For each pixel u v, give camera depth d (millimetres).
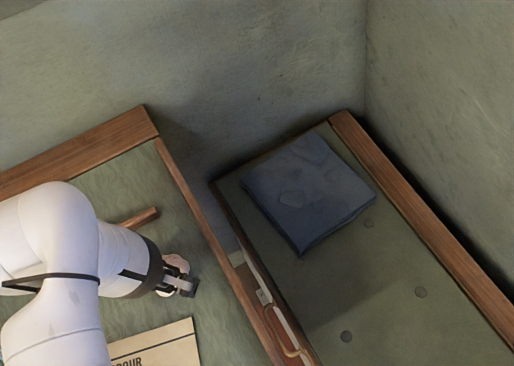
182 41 948
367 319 1036
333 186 1148
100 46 881
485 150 970
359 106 1340
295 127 1278
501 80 842
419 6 940
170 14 899
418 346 1002
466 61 895
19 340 433
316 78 1187
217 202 1249
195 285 727
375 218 1132
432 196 1254
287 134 1282
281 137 1280
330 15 1072
